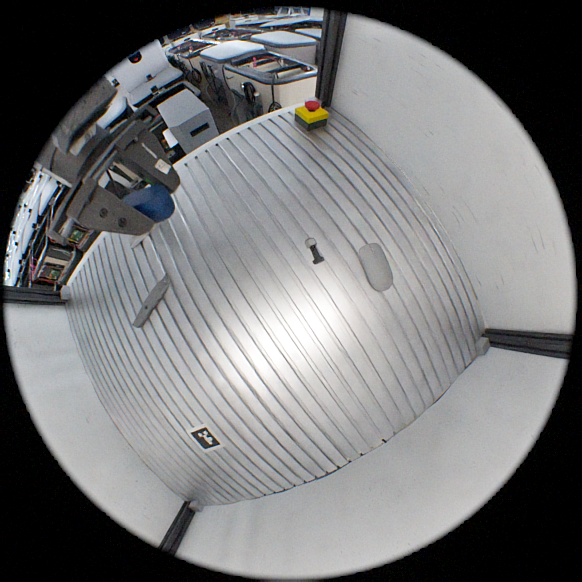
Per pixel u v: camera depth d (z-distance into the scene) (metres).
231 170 0.443
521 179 0.136
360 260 0.440
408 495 0.201
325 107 0.458
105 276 0.435
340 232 0.444
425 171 0.368
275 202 0.436
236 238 0.432
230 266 0.429
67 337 0.390
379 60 0.192
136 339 0.421
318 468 0.397
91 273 0.437
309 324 0.420
